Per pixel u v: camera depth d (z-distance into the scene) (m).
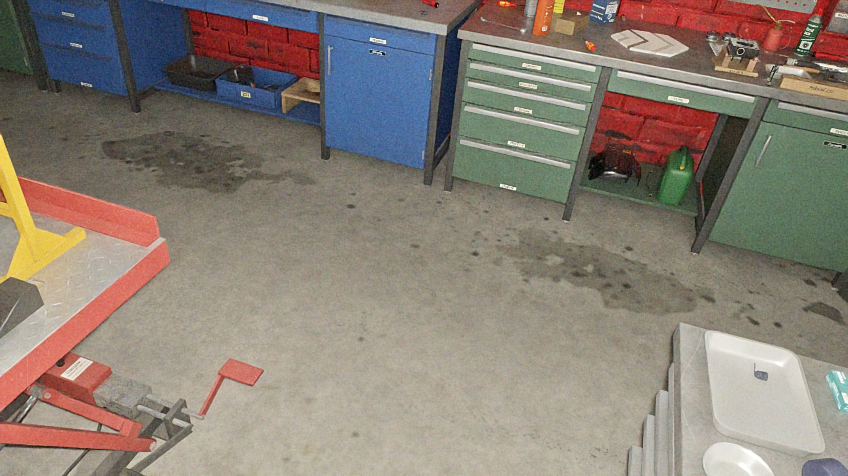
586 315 2.533
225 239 2.756
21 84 3.915
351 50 2.939
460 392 2.147
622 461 1.968
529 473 1.905
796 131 2.461
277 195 3.088
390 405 2.076
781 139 2.498
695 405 1.085
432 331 2.384
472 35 2.658
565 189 2.959
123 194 2.984
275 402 2.048
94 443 1.570
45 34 3.542
